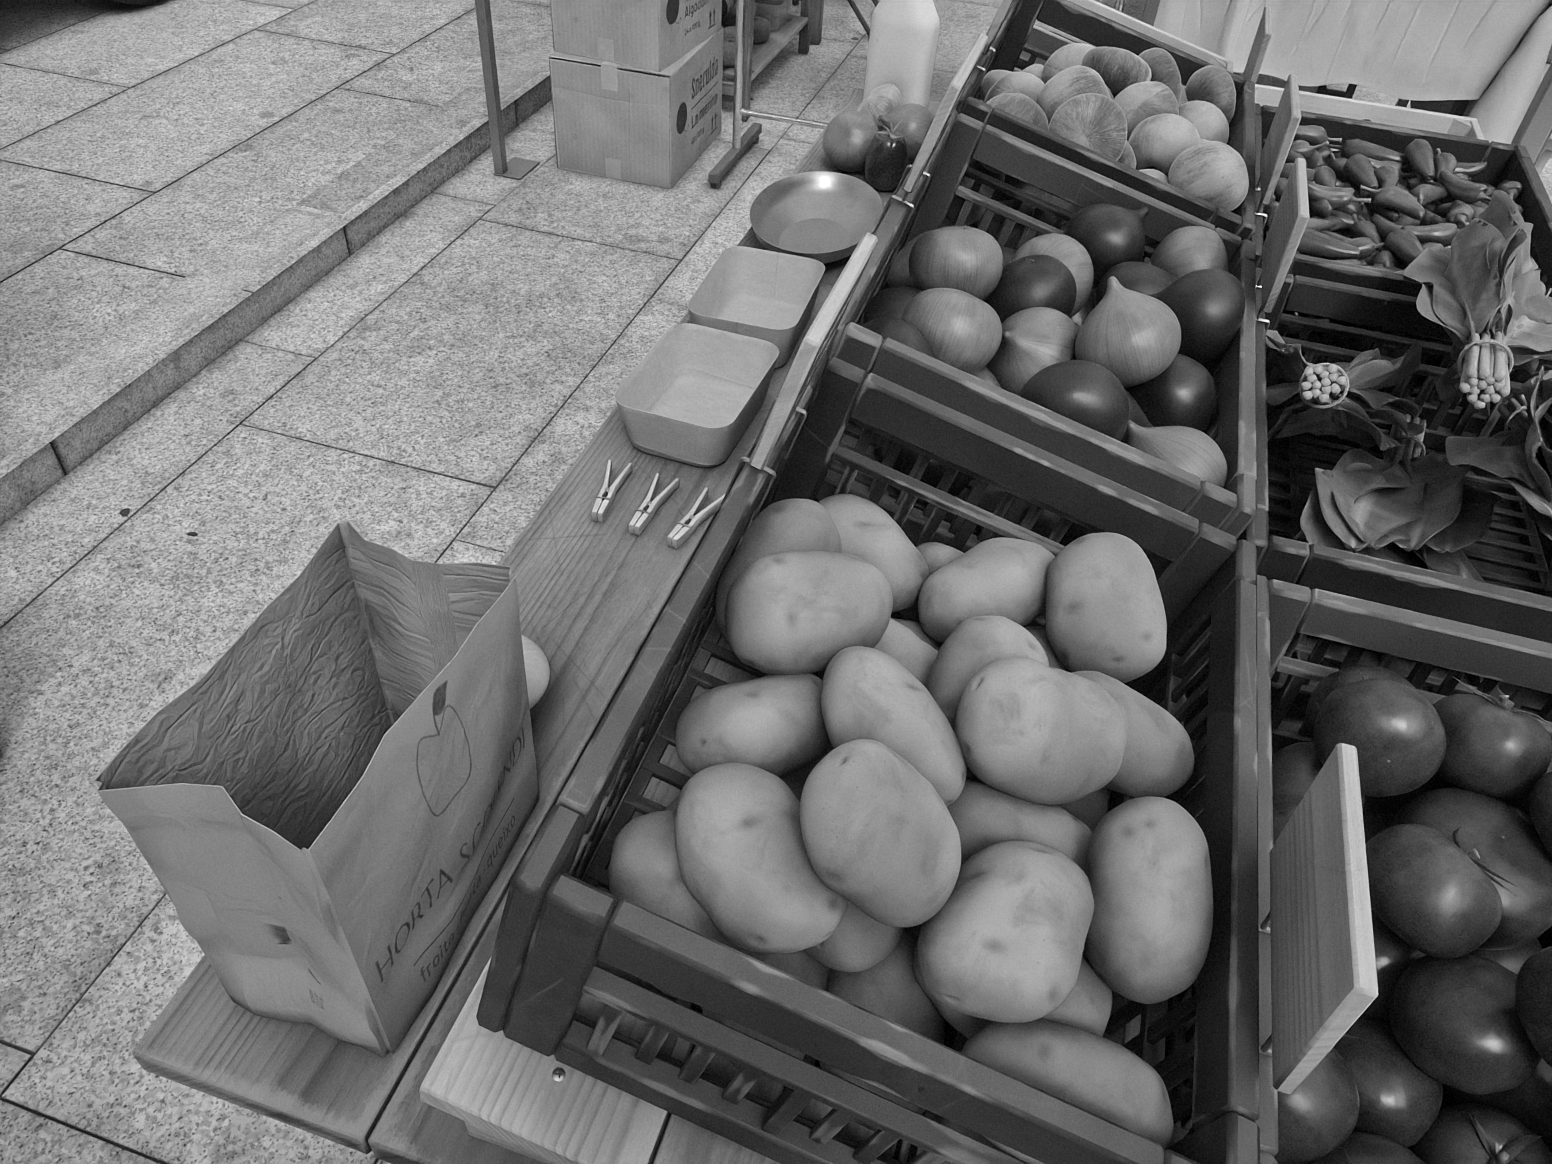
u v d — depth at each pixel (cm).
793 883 45.4
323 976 57.5
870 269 77.4
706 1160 51.2
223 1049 60.4
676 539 91.0
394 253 293.1
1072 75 111.2
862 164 144.4
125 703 180.9
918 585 68.2
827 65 413.0
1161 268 96.3
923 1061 41.3
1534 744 61.8
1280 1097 52.0
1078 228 96.9
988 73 125.2
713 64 339.6
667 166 325.3
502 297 279.8
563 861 42.7
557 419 243.5
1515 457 78.5
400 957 58.1
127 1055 140.6
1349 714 62.5
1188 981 49.3
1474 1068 53.0
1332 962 41.5
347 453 231.1
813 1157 49.5
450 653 64.0
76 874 158.4
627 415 97.1
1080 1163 42.0
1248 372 83.3
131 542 208.3
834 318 53.0
